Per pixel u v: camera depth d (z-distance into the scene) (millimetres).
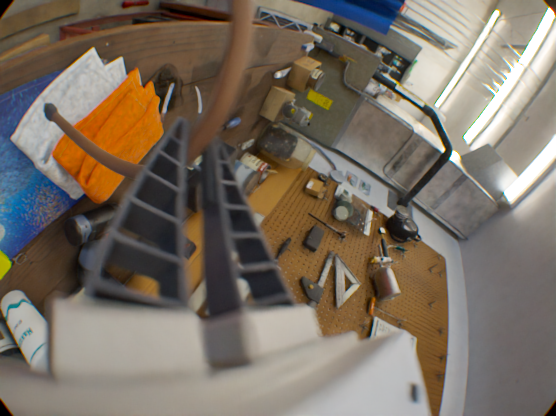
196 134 67
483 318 944
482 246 1279
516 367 525
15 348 159
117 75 260
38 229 244
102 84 232
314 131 1591
